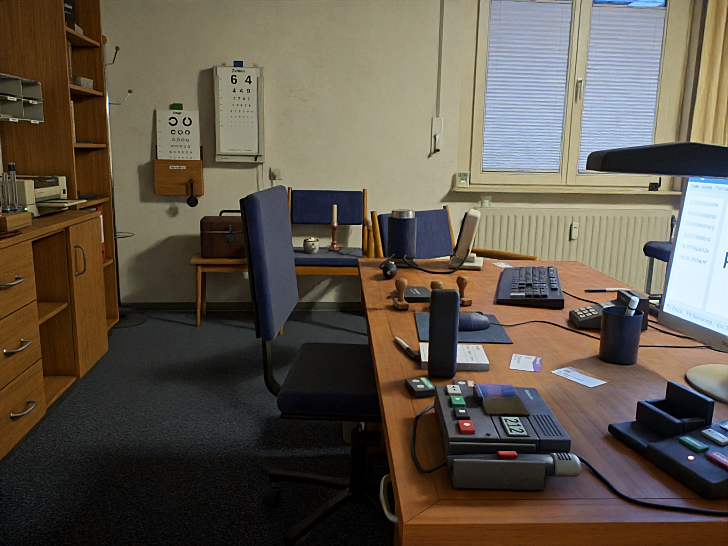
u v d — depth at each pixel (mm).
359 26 4022
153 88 3974
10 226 2273
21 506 1946
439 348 1050
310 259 3708
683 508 682
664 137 4469
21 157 2966
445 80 4142
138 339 3632
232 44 3968
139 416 2606
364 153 4185
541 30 4231
